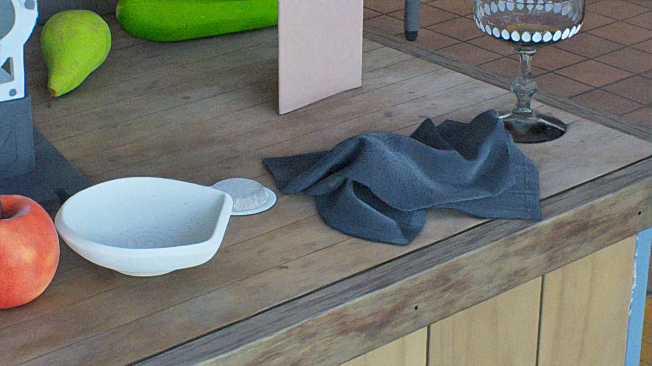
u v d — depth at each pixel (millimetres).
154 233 1081
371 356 1098
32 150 1176
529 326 1210
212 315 1001
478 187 1169
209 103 1334
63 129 1278
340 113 1316
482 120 1231
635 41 4287
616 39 4301
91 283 1039
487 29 1235
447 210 1145
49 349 961
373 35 1497
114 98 1342
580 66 4105
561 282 1220
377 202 1152
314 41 1312
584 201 1162
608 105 3855
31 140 1172
